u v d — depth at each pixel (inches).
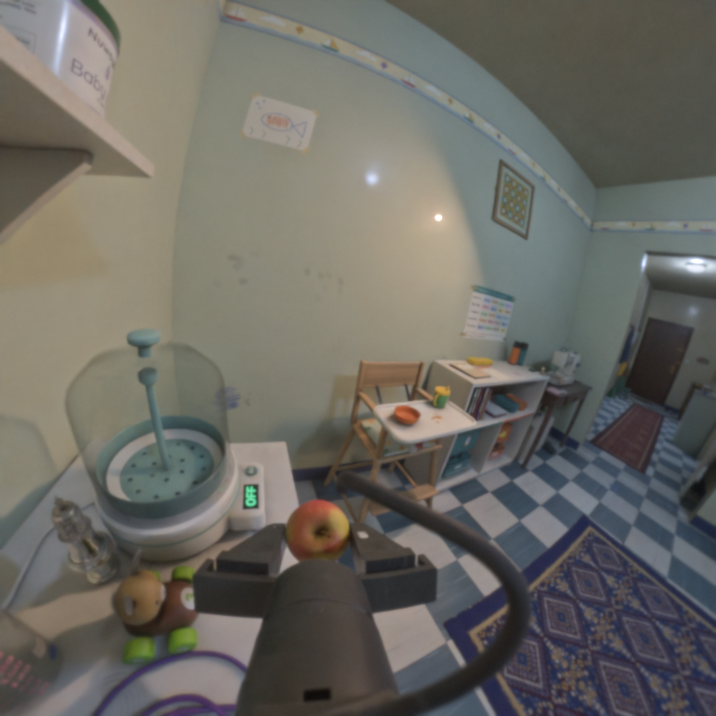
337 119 35.03
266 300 41.31
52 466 9.79
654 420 117.89
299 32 26.46
